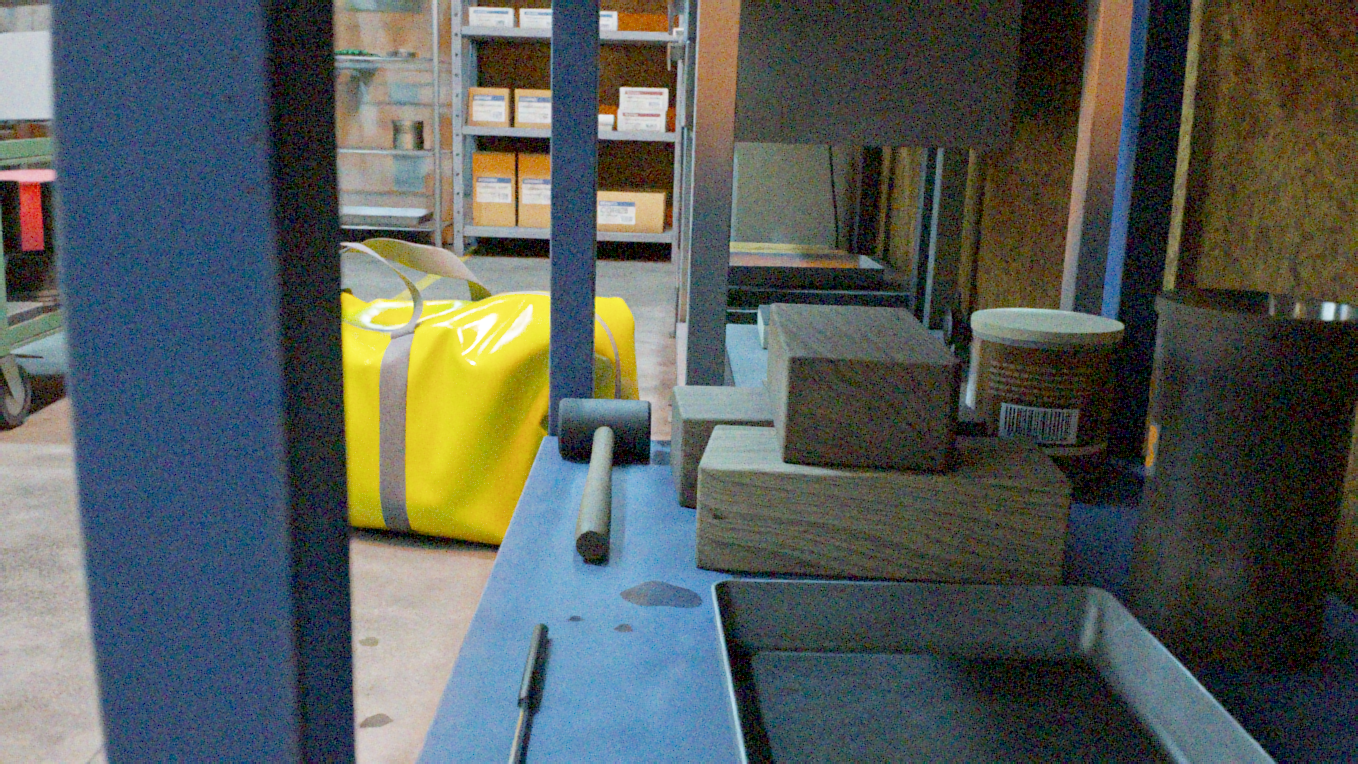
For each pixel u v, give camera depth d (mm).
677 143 4814
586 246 1350
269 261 255
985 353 1292
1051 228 1860
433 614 1434
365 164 5287
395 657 1320
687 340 1527
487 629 871
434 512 1620
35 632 1343
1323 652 868
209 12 243
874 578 992
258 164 250
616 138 4812
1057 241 1829
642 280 4422
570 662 823
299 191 264
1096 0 1450
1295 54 1114
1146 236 1345
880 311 1211
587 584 960
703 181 1481
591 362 1382
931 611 850
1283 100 1141
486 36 4828
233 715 279
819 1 1713
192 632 274
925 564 983
